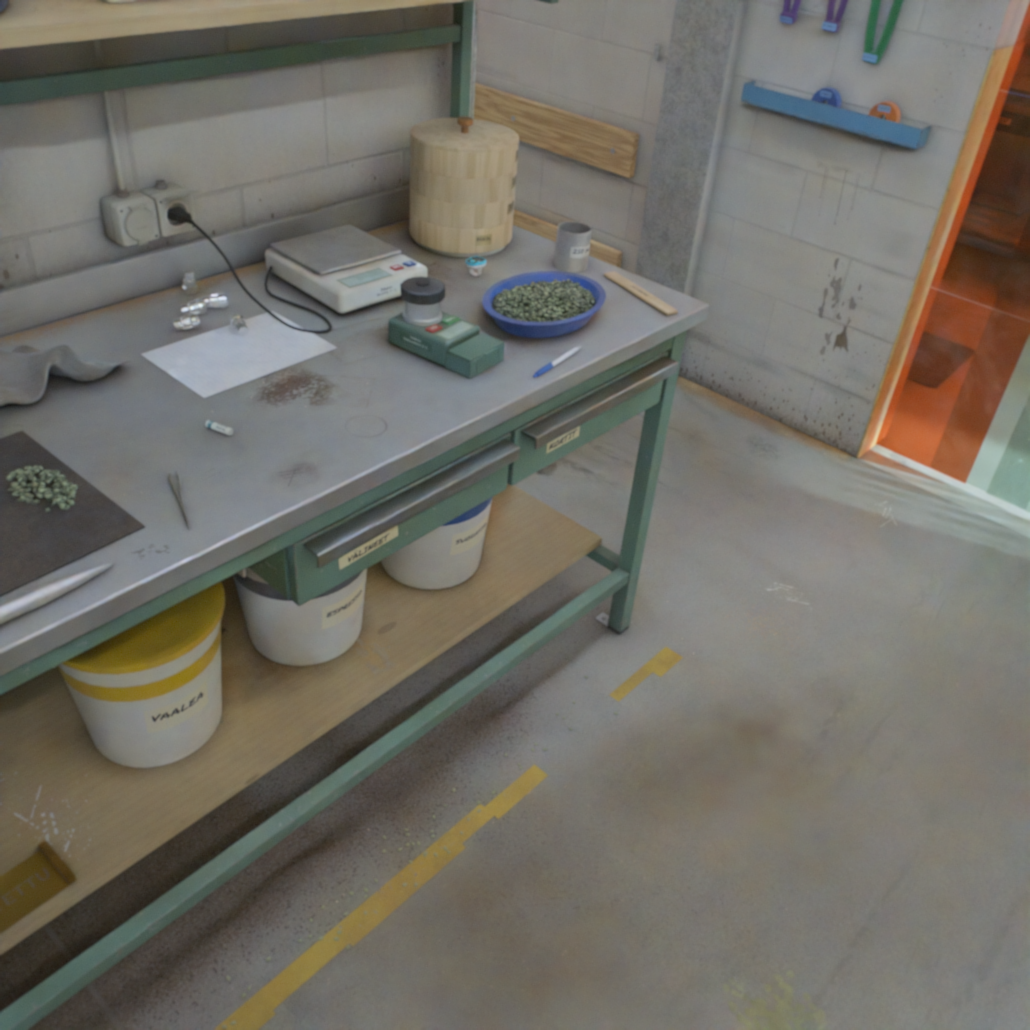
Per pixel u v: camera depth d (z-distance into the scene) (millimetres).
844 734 2136
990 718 2207
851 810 1973
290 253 1748
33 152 1481
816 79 2677
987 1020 1645
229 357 1545
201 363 1523
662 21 2919
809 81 2692
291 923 1692
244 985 1600
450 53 2004
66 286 1589
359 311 1714
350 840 1833
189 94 1624
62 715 1746
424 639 1968
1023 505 2921
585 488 2823
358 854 1810
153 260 1684
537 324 1639
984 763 2099
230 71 1602
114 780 1643
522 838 1864
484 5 3346
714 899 1789
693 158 2969
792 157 2814
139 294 1694
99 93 1514
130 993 1576
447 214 1885
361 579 1846
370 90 1896
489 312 1663
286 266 1748
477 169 1835
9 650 1018
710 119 2878
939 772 2070
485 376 1558
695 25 2791
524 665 2233
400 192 2039
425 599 2065
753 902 1790
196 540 1177
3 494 1217
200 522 1205
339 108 1861
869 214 2728
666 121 2981
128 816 1589
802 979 1679
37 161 1491
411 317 1586
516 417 1582
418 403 1475
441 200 1873
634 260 3350
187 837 1812
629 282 1888
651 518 2729
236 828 1835
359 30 1815
